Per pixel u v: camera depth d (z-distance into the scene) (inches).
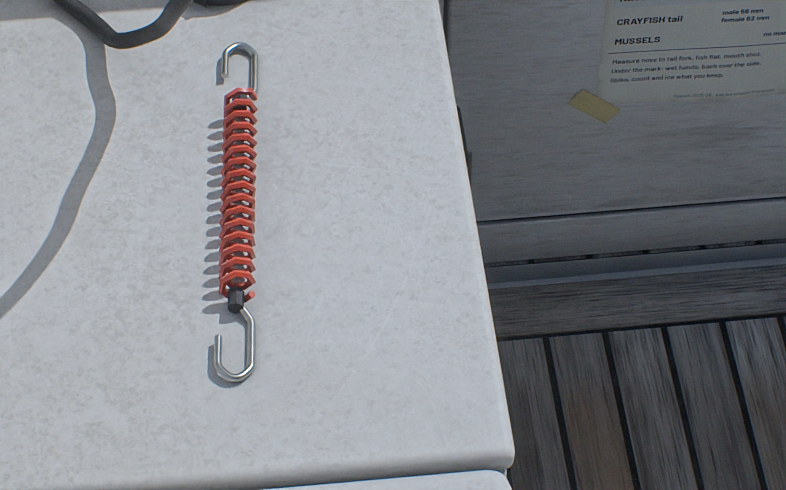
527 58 63.02
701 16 62.33
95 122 48.37
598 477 64.48
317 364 43.70
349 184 47.03
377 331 44.27
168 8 45.17
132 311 44.66
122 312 44.65
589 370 67.21
